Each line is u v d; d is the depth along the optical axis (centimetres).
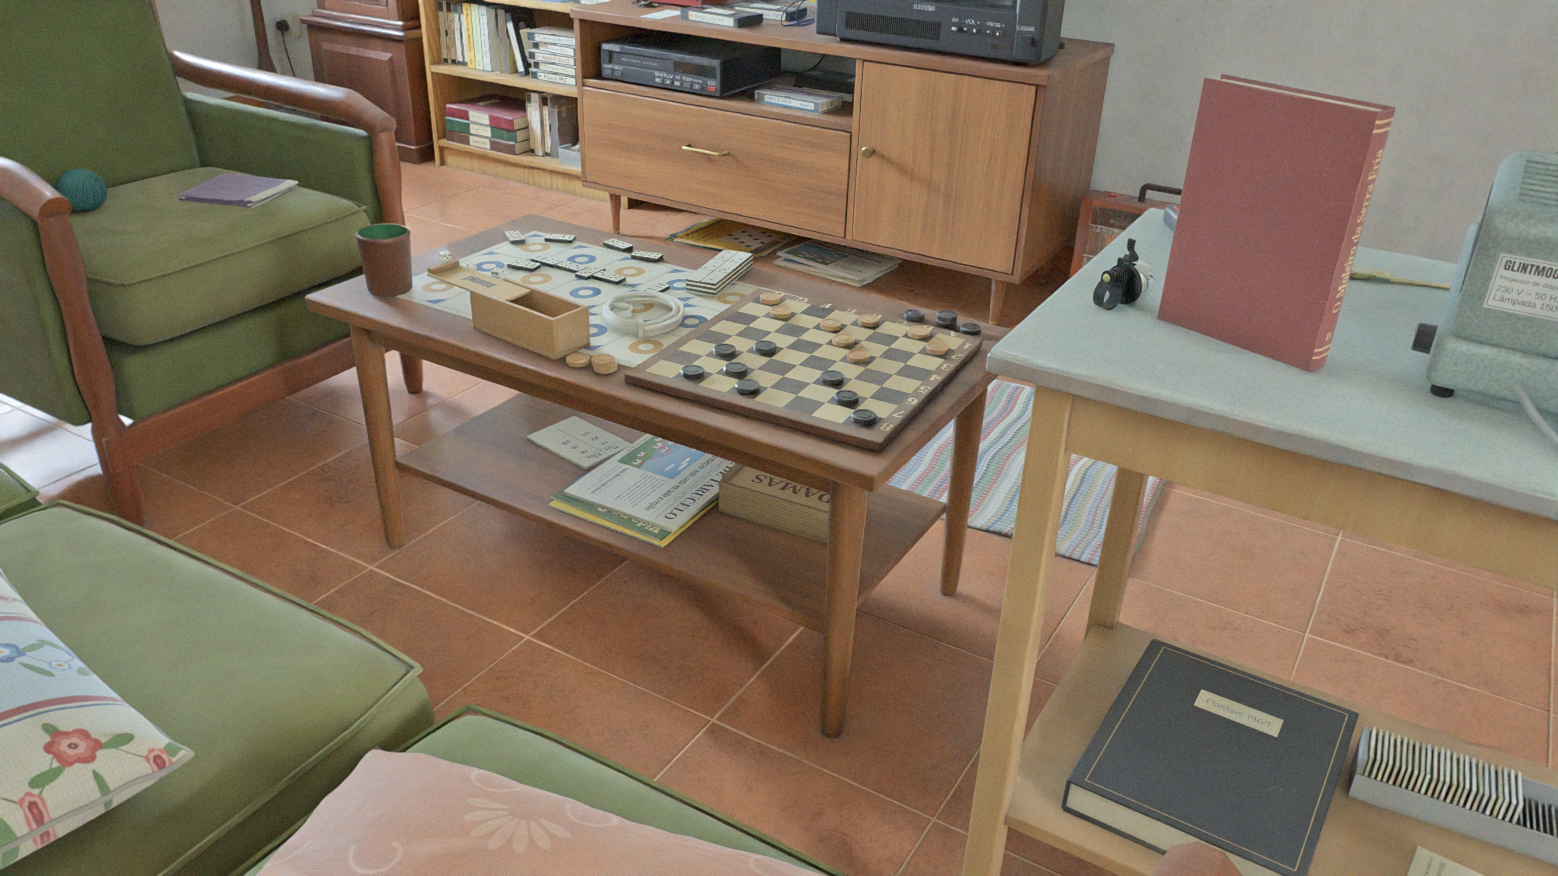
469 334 165.6
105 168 228.2
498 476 187.3
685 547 171.3
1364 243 283.6
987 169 270.0
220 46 434.2
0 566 115.6
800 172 295.7
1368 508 85.6
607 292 180.9
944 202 278.7
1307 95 86.4
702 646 177.8
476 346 162.2
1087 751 118.2
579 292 180.6
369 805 75.5
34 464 218.4
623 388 152.2
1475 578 200.5
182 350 199.3
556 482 186.2
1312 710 124.7
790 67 344.3
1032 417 96.1
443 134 394.8
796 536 174.8
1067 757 123.0
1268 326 91.4
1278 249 89.0
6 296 185.2
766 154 298.8
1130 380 87.8
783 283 186.9
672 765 155.9
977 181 272.4
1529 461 78.6
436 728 102.4
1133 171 305.2
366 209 230.7
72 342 183.0
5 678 86.9
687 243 336.6
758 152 299.8
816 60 339.2
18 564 116.0
